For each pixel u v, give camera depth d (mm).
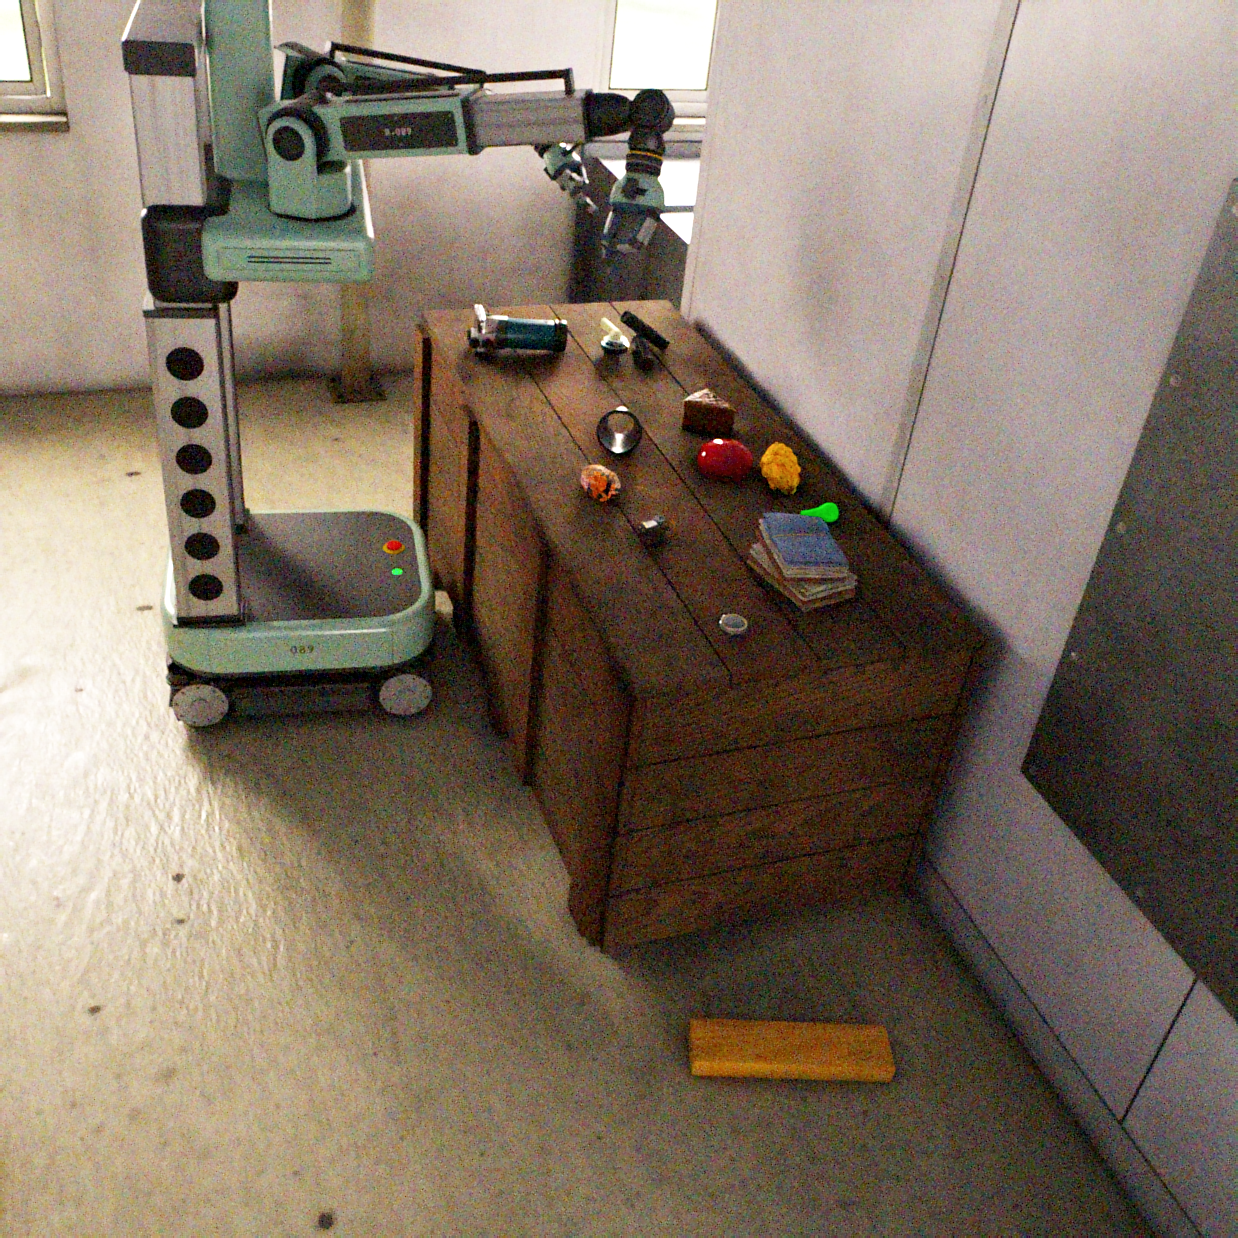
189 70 2078
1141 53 1799
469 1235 1946
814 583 2188
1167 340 1816
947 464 2341
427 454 3183
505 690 2740
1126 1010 2061
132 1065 2124
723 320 3132
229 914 2396
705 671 2033
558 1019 2276
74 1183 1954
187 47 2059
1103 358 1938
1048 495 2092
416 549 2968
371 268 2235
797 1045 2233
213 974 2285
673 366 2950
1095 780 2054
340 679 2800
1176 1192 2002
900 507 2502
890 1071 2217
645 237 2100
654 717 2032
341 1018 2236
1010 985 2340
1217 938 1849
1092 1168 2137
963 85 2172
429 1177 2015
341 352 4072
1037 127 2014
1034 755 2191
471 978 2330
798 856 2358
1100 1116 2146
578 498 2429
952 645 2168
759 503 2479
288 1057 2164
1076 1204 2082
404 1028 2231
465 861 2559
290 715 2862
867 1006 2363
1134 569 1918
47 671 2905
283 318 4072
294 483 3664
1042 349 2064
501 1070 2182
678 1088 2186
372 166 3902
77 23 3439
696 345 3058
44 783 2623
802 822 2301
